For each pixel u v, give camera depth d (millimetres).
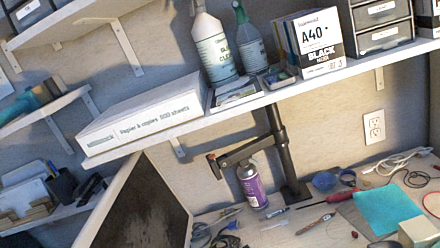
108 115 585
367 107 773
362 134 818
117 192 491
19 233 897
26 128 765
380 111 774
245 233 778
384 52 471
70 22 449
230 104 493
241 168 778
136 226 509
